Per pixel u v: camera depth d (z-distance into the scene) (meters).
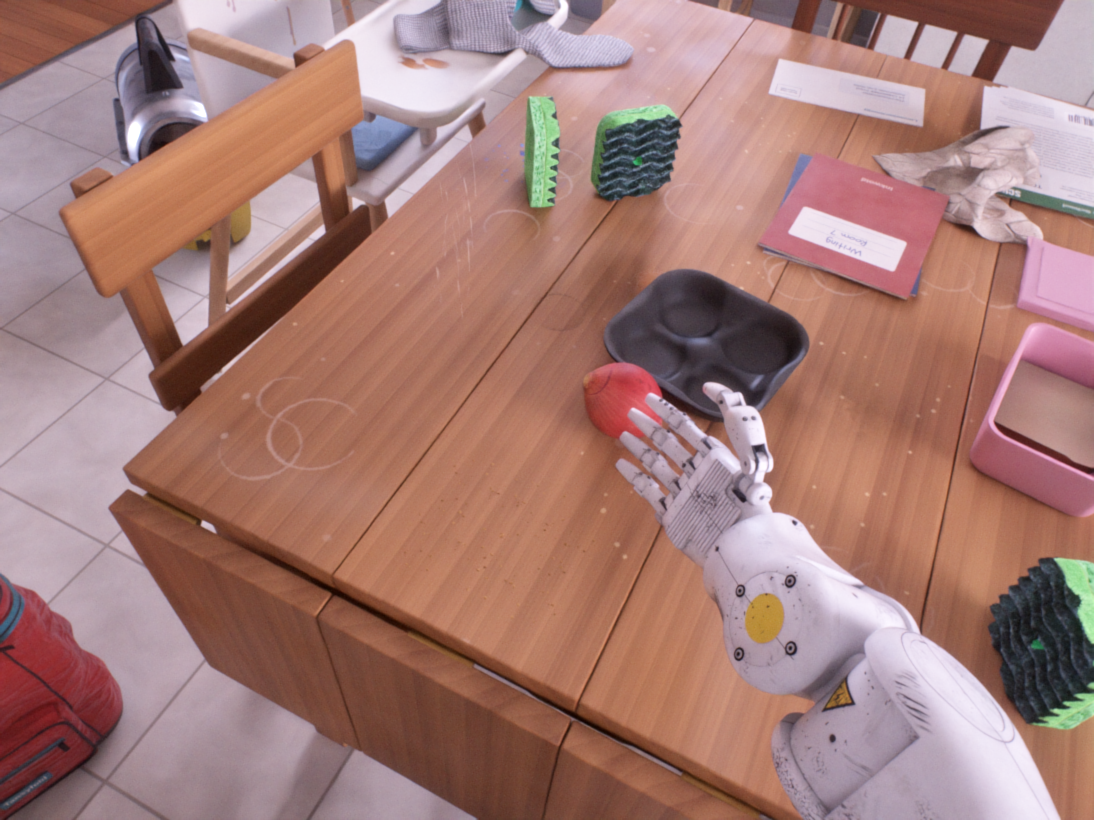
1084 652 0.553
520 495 0.724
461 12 1.217
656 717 0.605
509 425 0.775
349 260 0.912
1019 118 1.195
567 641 0.639
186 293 1.933
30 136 2.290
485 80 1.138
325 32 1.496
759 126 1.151
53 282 1.926
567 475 0.742
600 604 0.661
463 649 0.642
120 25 2.714
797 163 1.089
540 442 0.764
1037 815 0.354
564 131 1.111
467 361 0.825
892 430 0.802
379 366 0.813
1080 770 0.602
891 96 1.225
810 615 0.434
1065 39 2.128
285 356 0.813
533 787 0.717
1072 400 0.820
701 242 0.975
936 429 0.807
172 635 1.396
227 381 0.787
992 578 0.702
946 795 0.357
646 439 0.775
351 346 0.828
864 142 1.141
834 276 0.949
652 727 0.601
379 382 0.799
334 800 1.246
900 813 0.369
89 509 1.543
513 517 0.709
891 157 1.118
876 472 0.767
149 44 1.764
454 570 0.672
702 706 0.613
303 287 1.038
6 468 1.590
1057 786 0.594
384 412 0.775
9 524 1.513
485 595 0.660
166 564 0.760
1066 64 2.164
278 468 0.726
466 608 0.651
